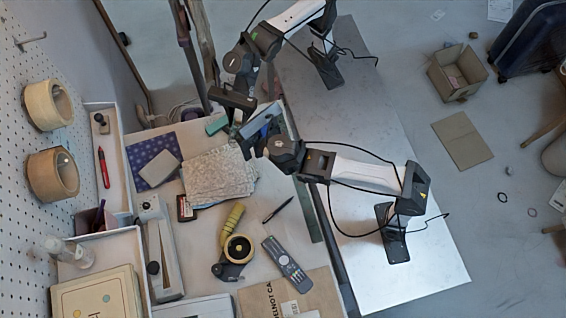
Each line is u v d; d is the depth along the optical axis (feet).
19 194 2.552
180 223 4.778
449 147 7.717
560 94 8.121
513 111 7.995
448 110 8.017
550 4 6.689
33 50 3.248
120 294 2.554
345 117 5.194
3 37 2.822
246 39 3.687
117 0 9.091
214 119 5.265
